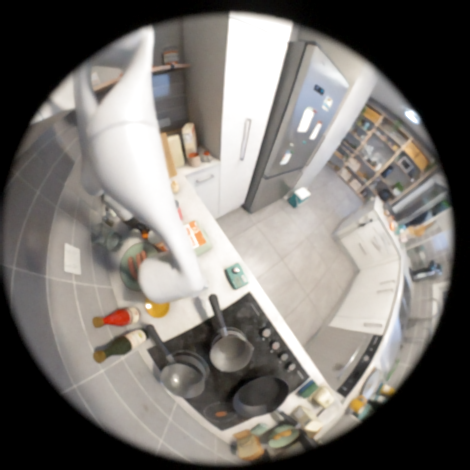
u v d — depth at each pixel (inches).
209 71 12.20
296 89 13.98
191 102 24.07
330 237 65.43
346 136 77.35
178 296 6.94
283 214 68.83
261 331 15.38
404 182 42.65
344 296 48.96
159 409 6.05
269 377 12.11
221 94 15.44
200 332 15.20
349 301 40.91
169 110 25.35
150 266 6.62
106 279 15.66
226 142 26.78
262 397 10.28
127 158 3.21
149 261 6.93
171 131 29.09
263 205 63.20
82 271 10.97
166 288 6.41
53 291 5.13
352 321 29.97
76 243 11.48
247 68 10.71
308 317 46.04
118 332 11.65
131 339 10.36
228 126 22.77
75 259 10.16
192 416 7.88
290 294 50.57
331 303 48.70
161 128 29.37
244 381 11.98
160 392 8.94
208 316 16.47
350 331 26.84
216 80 13.30
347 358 18.37
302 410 7.28
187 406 9.02
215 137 26.57
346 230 53.42
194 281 6.95
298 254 59.06
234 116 20.87
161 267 6.61
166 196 5.10
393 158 39.01
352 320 30.38
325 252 60.74
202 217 23.28
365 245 44.63
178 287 6.60
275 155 32.52
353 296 41.09
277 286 51.91
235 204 58.42
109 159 2.87
